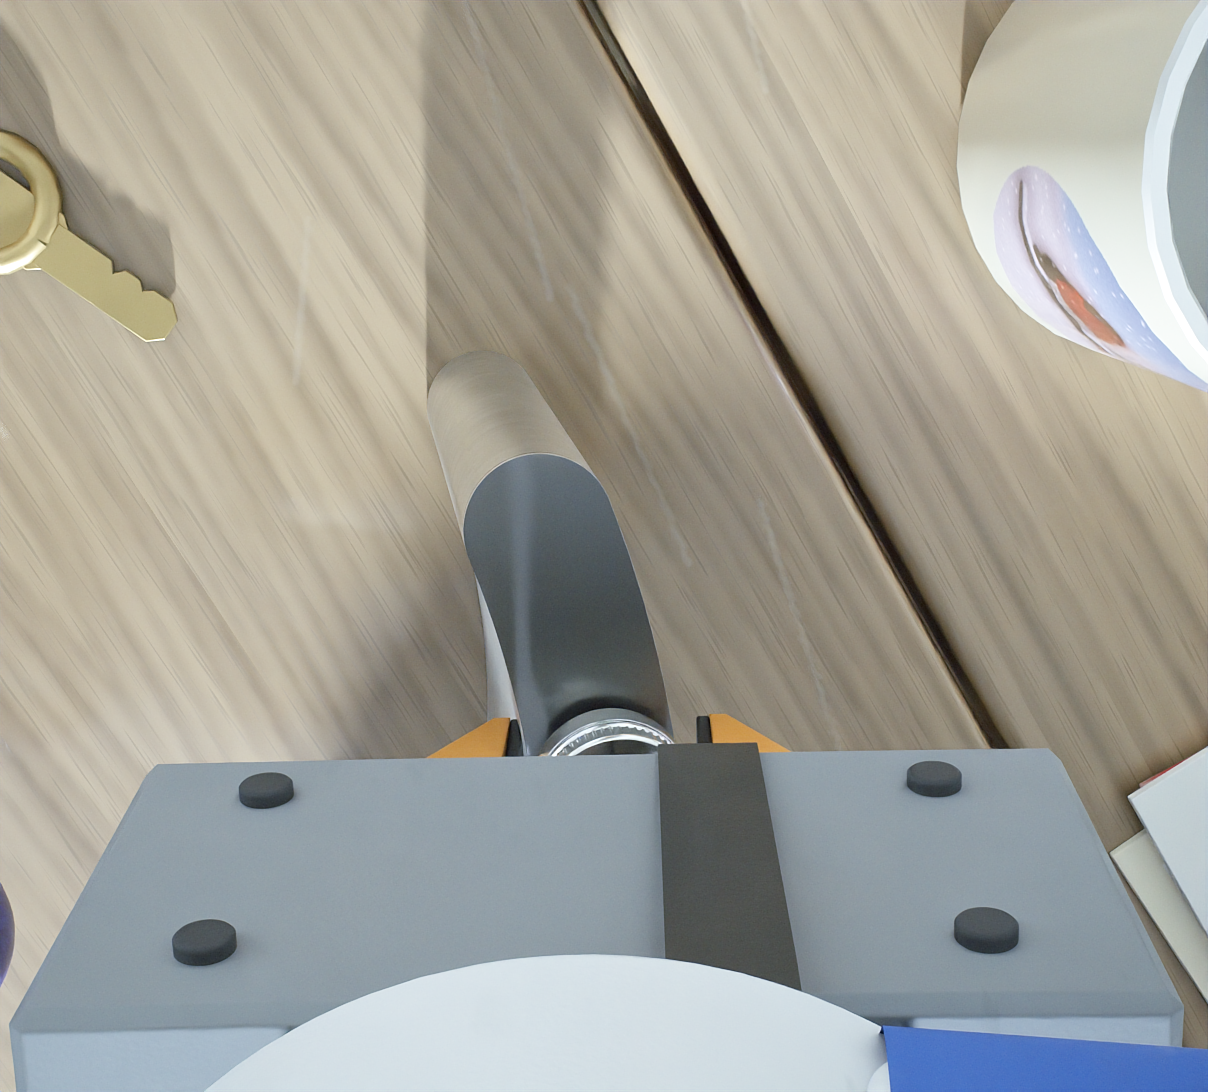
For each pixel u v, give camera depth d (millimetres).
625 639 279
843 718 401
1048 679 405
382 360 373
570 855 208
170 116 359
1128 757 411
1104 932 191
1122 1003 180
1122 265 304
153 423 370
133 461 371
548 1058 136
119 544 374
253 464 374
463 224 370
